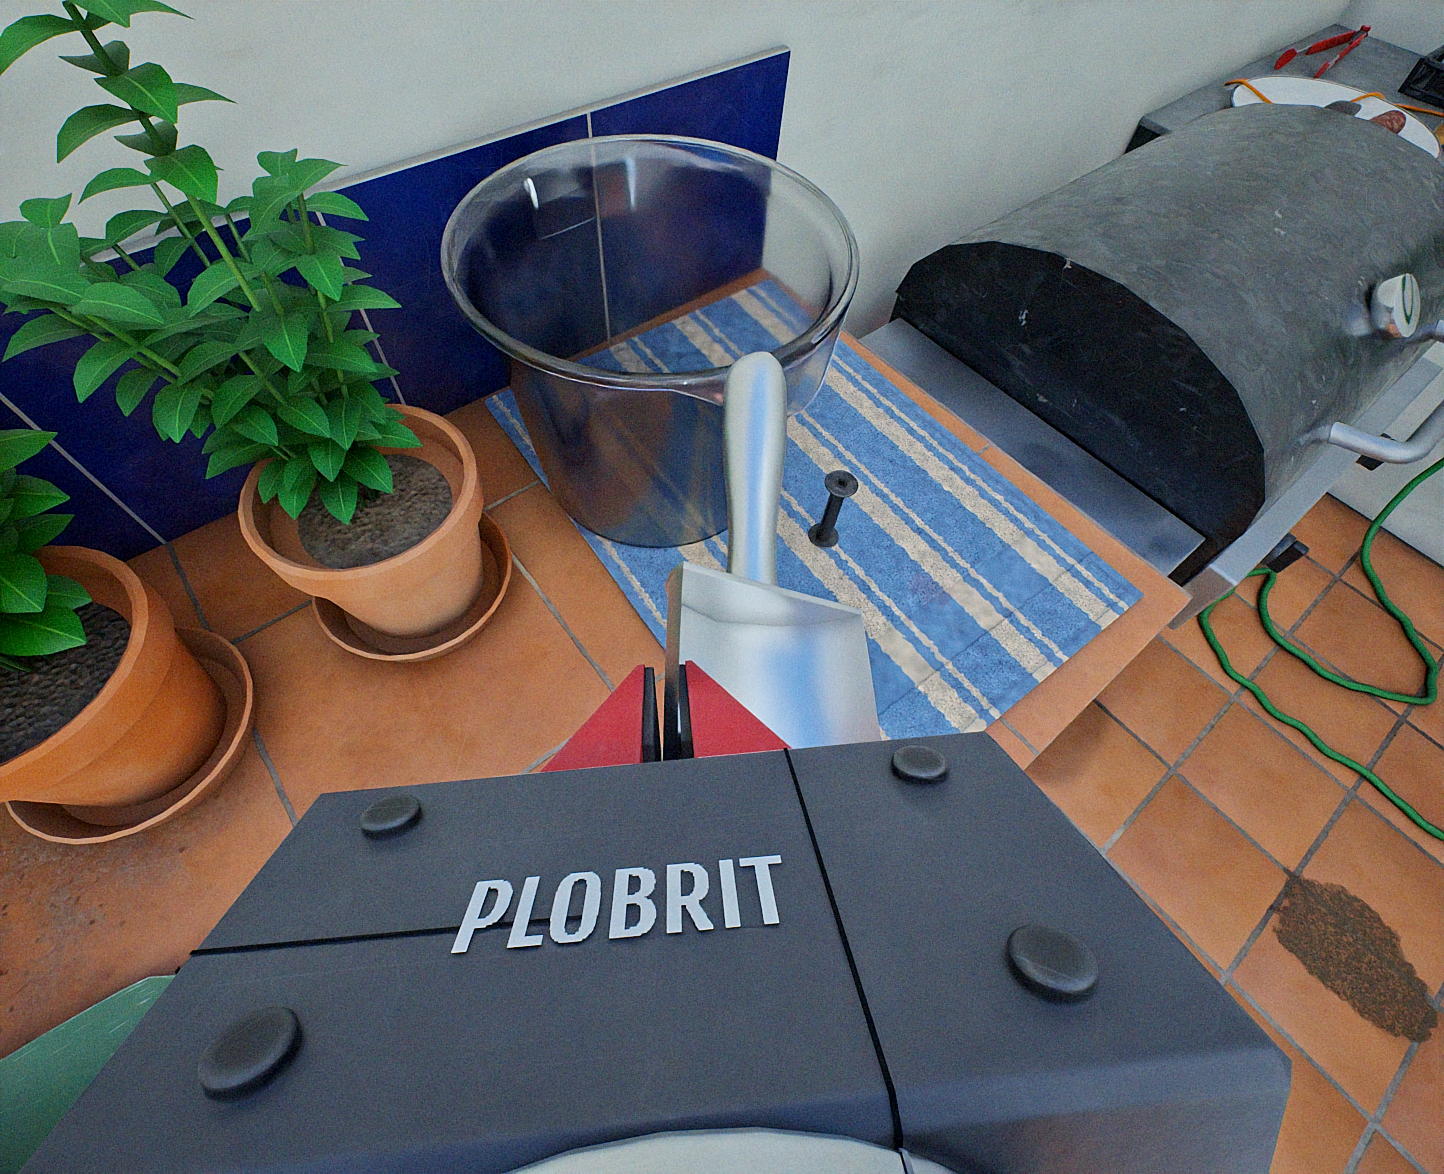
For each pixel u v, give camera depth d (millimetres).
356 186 418
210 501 501
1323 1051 1092
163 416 282
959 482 567
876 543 529
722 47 522
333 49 373
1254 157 730
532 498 542
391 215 443
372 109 404
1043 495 569
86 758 320
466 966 54
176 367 286
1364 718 1411
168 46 332
